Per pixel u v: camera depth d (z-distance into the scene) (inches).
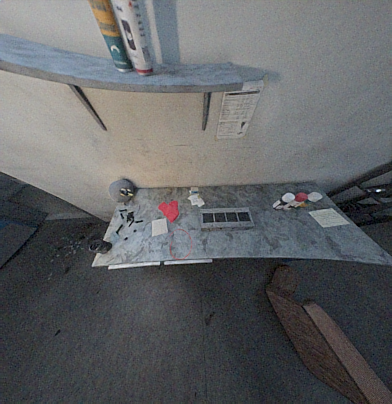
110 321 54.42
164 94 25.05
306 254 36.42
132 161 38.71
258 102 27.04
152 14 18.85
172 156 37.58
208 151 36.56
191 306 55.88
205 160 39.41
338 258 36.27
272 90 25.69
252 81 24.16
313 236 39.27
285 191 48.88
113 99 25.78
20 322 56.99
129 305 56.56
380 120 33.60
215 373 47.65
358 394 37.00
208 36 20.12
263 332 52.57
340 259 36.17
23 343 54.11
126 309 55.94
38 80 24.65
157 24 19.34
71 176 43.79
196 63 21.98
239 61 22.20
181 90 16.94
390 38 23.63
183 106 26.76
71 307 57.58
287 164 42.69
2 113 29.34
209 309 55.39
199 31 19.77
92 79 16.35
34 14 19.98
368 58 24.73
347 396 39.67
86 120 29.06
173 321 53.57
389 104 31.06
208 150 36.27
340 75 25.64
